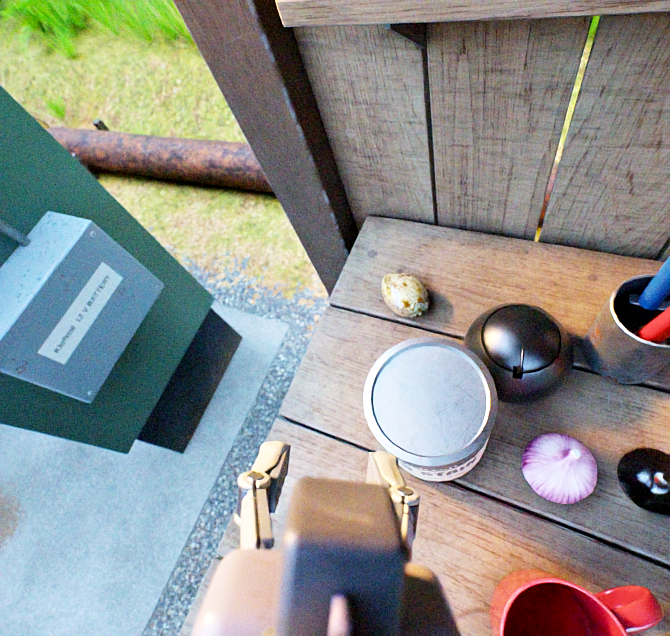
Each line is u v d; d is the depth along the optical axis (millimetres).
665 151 379
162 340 1180
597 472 395
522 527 388
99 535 1360
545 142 417
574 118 384
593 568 362
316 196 570
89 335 825
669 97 340
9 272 755
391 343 509
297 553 72
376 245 585
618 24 310
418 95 425
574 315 471
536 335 394
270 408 1435
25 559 1382
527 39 341
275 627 74
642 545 362
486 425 325
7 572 1376
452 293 521
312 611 72
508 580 345
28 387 868
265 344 1557
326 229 635
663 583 348
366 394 361
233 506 1306
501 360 401
